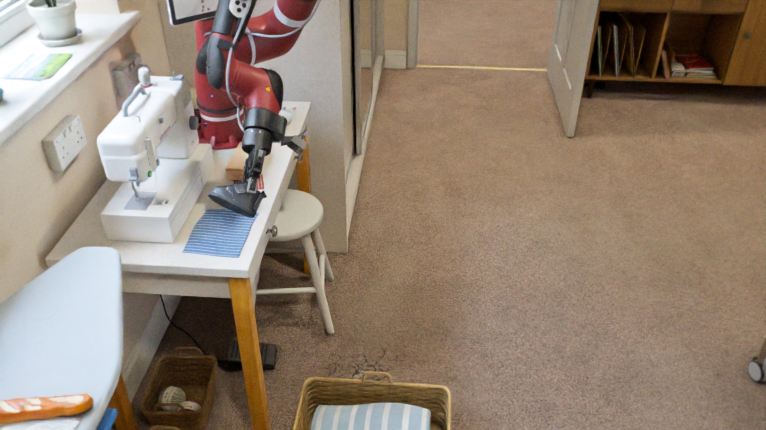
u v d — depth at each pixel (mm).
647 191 3346
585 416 2231
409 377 2366
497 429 2188
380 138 3789
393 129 3877
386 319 2604
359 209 3215
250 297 1778
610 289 2747
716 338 2523
